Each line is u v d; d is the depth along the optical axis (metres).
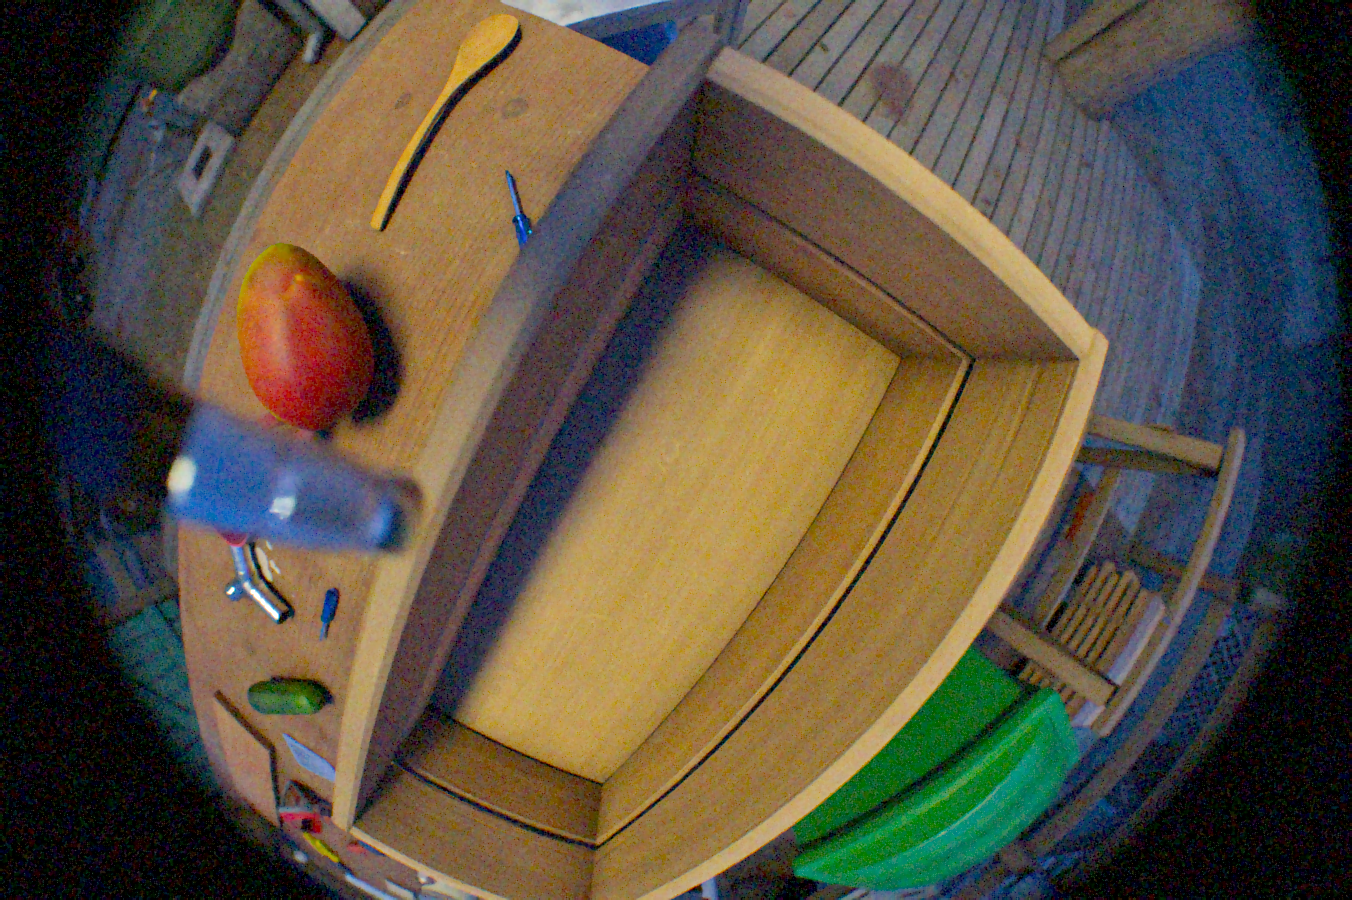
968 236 0.111
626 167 0.104
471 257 0.274
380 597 0.095
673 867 0.111
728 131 0.131
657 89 0.103
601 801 0.217
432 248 0.271
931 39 1.143
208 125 0.868
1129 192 1.229
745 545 0.253
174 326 0.889
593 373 0.248
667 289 0.252
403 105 0.269
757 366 0.255
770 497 0.255
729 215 0.203
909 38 1.135
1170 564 0.955
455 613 0.183
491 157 0.275
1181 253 1.278
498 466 0.136
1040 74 1.192
